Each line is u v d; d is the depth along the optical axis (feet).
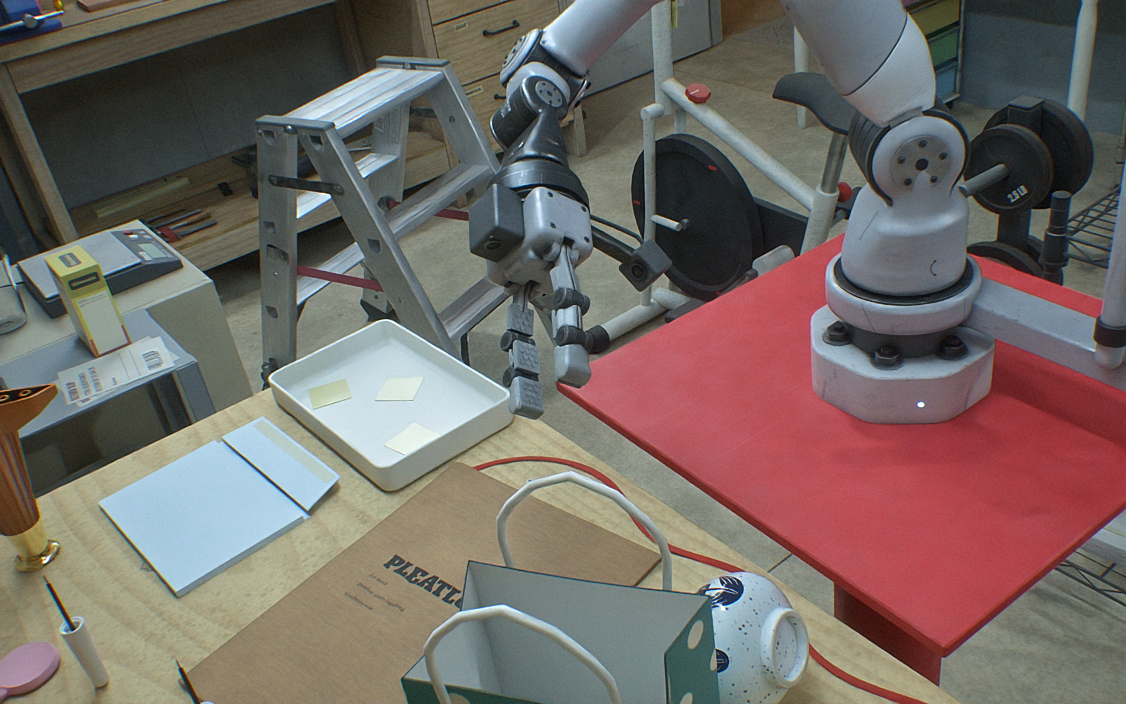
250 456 3.093
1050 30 11.303
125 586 2.717
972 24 12.001
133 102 11.191
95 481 3.130
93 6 8.951
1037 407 2.739
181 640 2.527
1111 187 10.235
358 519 2.824
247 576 2.690
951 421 2.736
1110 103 11.125
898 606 2.236
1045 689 5.551
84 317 4.698
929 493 2.518
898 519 2.457
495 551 2.625
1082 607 5.976
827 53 2.387
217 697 2.337
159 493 3.003
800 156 11.824
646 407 2.961
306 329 9.905
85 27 8.687
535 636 1.862
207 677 2.391
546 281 2.158
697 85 7.696
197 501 2.948
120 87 11.058
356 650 2.402
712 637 1.717
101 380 4.615
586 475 2.858
